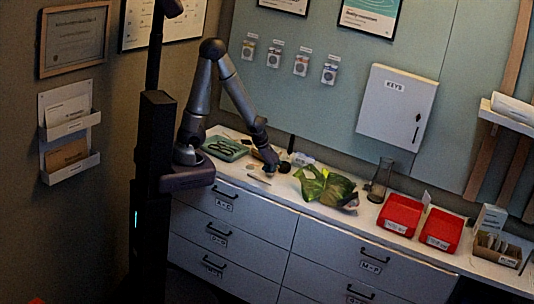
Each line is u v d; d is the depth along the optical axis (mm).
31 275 1679
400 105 1926
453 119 1905
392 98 1934
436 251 1719
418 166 2048
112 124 1881
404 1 1849
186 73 2244
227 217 2075
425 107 1875
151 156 1649
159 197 1740
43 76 1434
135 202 1795
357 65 2044
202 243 2203
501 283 1560
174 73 2155
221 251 2160
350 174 2233
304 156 2214
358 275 1841
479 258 1706
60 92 1549
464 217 2009
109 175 1973
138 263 1875
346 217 1860
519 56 1653
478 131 1863
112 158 1955
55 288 1844
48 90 1493
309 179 1983
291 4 2091
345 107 2134
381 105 1968
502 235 1901
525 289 1525
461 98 1860
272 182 2031
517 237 1899
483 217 1806
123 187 2096
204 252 2217
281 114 2307
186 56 2192
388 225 1807
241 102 1743
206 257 2218
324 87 2154
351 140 2171
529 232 1876
